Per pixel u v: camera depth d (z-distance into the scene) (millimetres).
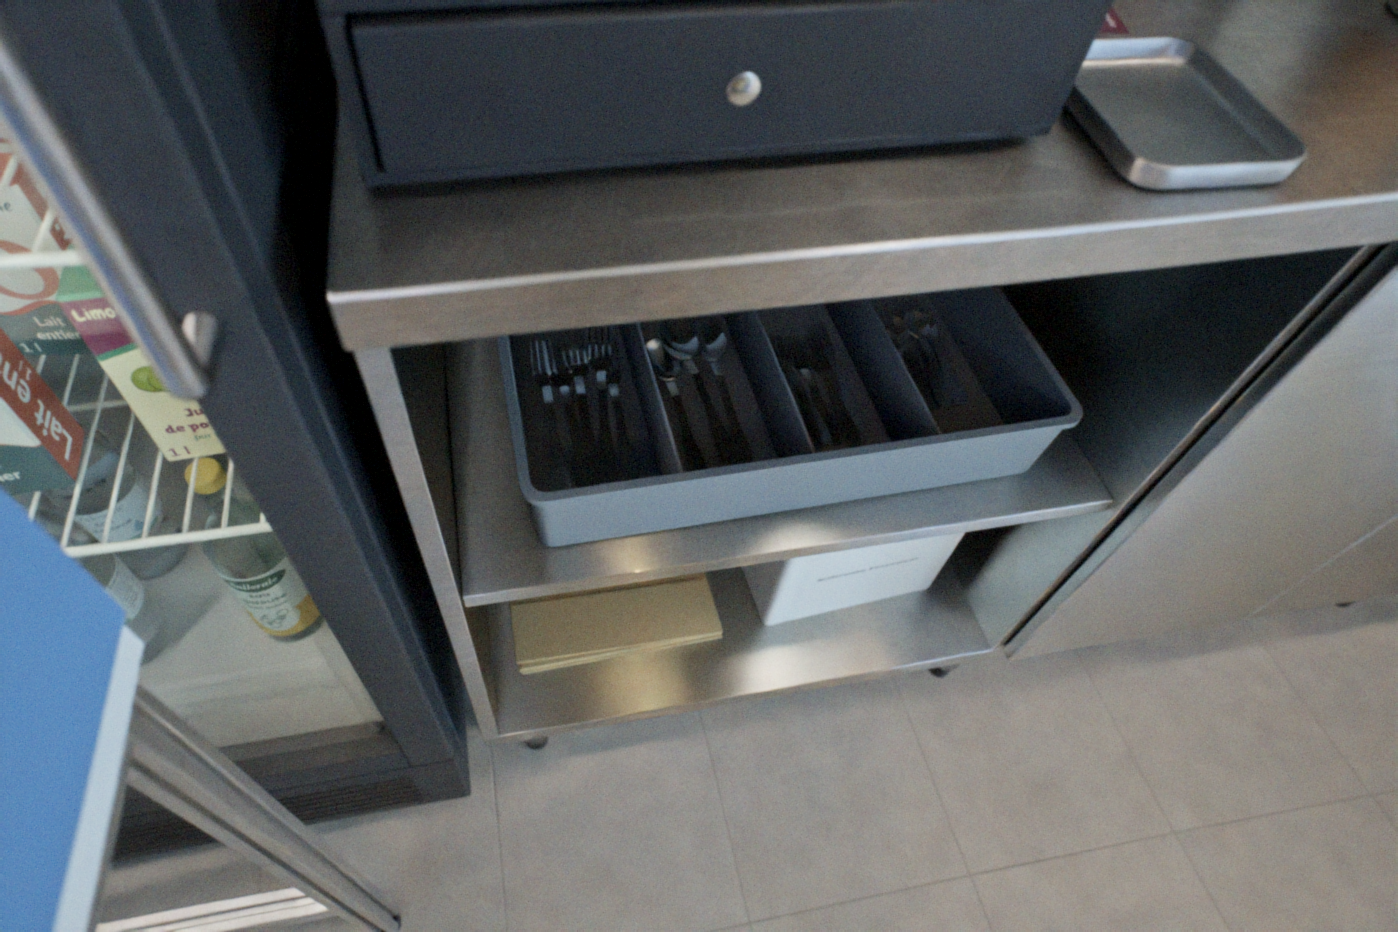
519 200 464
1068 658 1288
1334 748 1222
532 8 402
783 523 796
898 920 1058
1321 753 1217
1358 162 522
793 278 460
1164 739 1217
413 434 535
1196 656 1300
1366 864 1129
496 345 921
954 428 873
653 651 1074
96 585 385
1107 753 1201
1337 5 652
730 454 829
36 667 334
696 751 1177
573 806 1124
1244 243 509
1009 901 1077
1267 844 1137
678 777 1154
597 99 433
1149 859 1117
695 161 482
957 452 774
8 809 309
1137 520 820
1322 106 561
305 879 744
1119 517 840
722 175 486
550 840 1097
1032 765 1185
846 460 731
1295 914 1087
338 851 1077
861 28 430
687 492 731
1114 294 795
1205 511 819
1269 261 635
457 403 868
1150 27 622
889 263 465
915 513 809
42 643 339
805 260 451
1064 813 1147
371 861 1072
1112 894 1089
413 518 606
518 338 924
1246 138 529
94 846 371
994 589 1068
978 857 1108
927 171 498
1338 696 1271
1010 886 1088
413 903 1045
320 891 783
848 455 728
